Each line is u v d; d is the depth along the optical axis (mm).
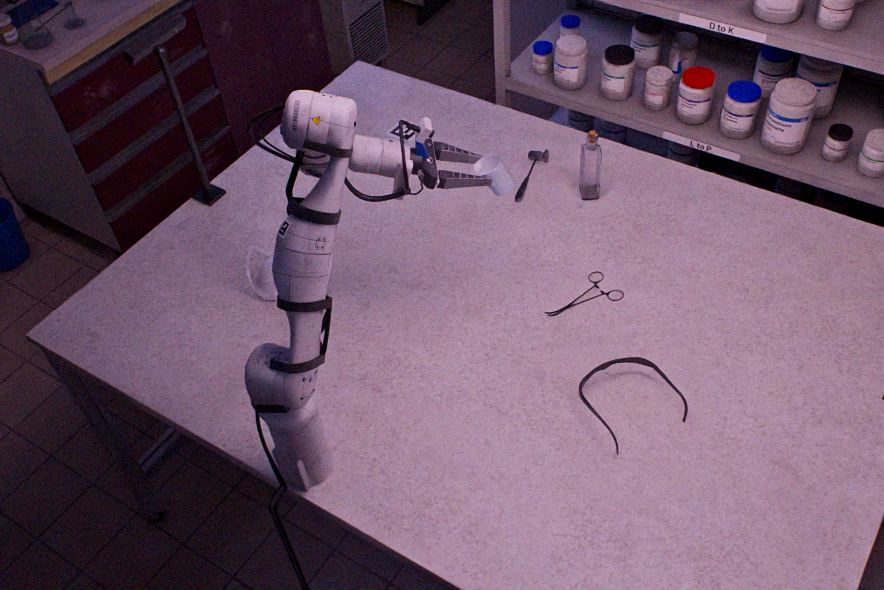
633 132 2809
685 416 1698
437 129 2387
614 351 1839
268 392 1447
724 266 1984
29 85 2712
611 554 1537
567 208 2144
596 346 1851
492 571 1529
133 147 3034
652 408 1738
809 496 1590
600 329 1881
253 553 2472
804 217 2075
